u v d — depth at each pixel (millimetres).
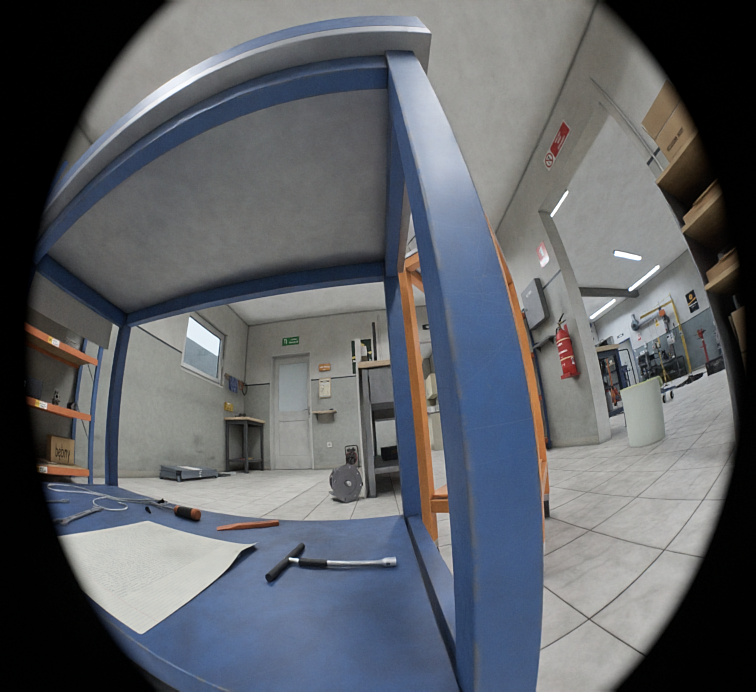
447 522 1051
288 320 5189
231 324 4391
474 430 129
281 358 5111
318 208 573
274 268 750
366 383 2058
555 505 857
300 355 5114
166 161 333
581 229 4151
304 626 190
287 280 774
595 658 159
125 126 226
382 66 265
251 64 251
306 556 376
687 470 452
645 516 420
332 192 537
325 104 350
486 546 111
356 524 562
